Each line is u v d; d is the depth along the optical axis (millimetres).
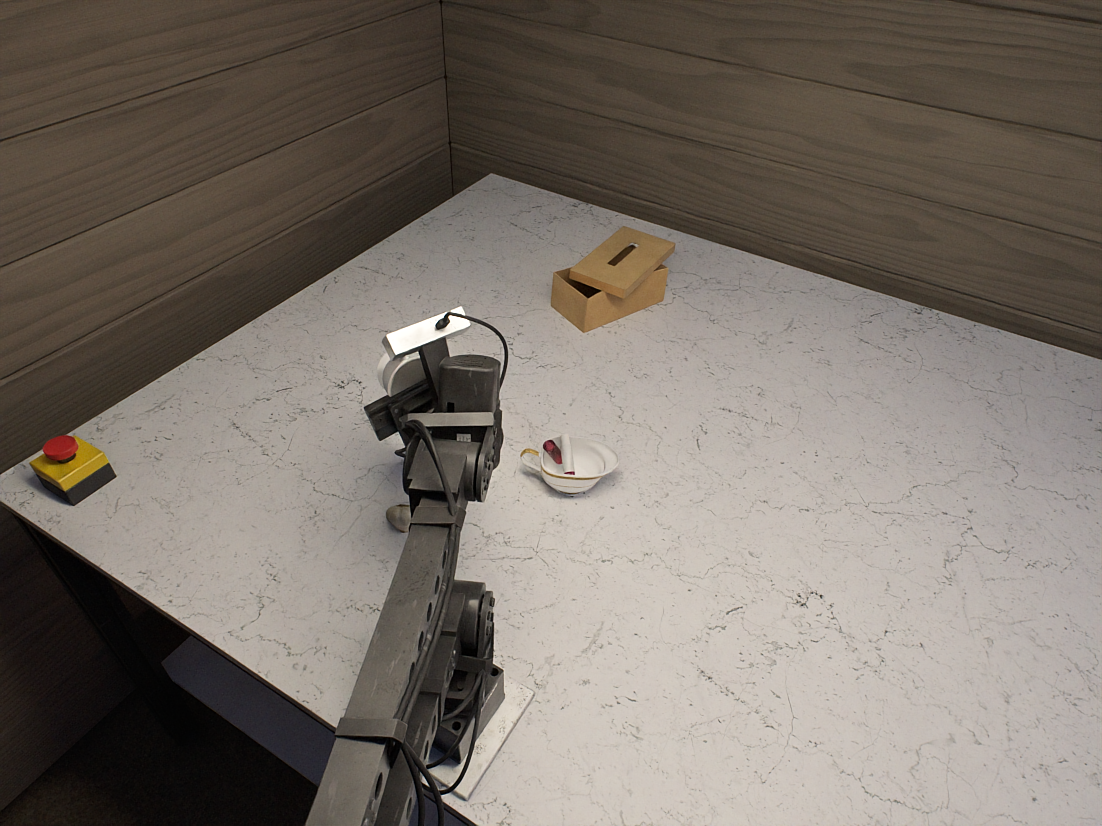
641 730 857
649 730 858
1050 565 1063
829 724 873
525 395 1286
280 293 1657
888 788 823
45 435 1303
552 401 1277
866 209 1533
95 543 1017
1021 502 1151
